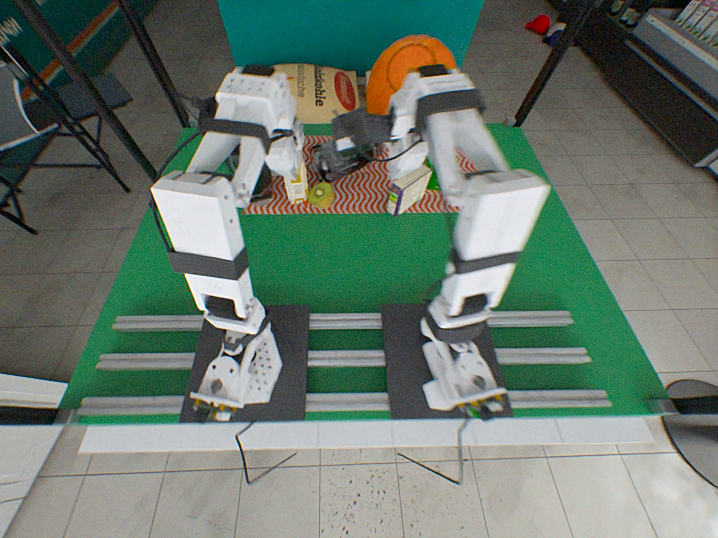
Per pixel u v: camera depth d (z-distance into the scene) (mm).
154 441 356
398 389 362
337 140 326
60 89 1541
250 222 535
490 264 240
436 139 247
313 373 396
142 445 354
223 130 245
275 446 354
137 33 520
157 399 360
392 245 510
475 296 279
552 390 369
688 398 350
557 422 370
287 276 476
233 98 254
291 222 535
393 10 872
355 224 534
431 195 573
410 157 344
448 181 238
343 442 357
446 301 283
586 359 389
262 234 520
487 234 221
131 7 489
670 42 1986
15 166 1381
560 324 427
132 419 366
